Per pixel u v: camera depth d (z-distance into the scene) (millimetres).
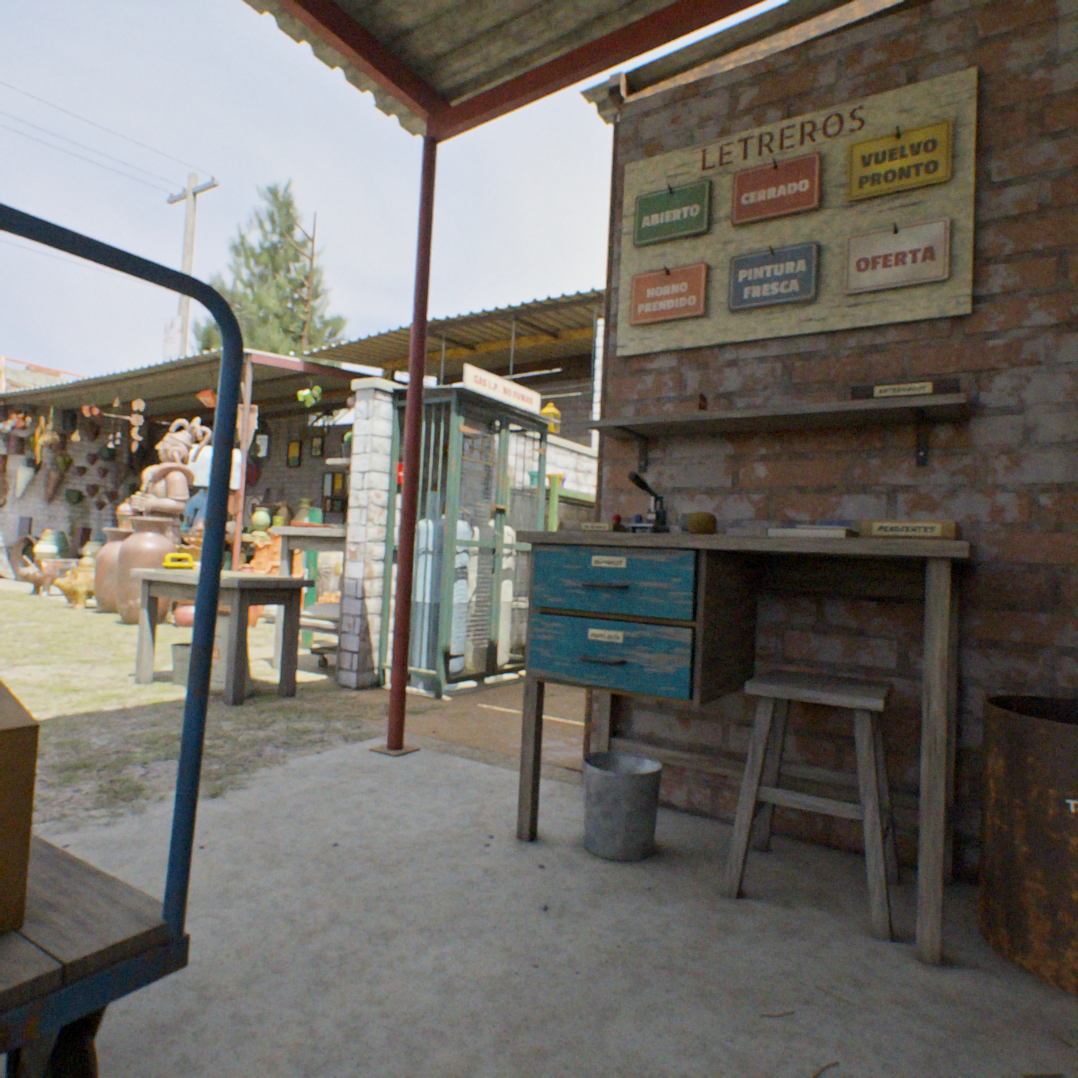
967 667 1716
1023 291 1707
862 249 1870
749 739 1980
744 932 1398
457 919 1393
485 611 3826
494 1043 1042
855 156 1894
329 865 1602
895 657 1800
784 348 1997
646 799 1717
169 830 1751
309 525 4146
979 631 1708
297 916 1373
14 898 789
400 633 2553
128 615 5757
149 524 5857
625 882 1592
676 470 2145
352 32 2301
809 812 1885
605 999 1161
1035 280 1693
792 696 1532
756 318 2025
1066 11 1693
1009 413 1707
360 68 2390
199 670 828
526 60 2513
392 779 2232
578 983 1201
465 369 3659
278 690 3359
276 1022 1064
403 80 2501
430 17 2341
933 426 1788
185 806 826
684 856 1751
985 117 1771
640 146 2281
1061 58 1695
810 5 2246
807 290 1937
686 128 2201
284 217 16913
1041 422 1669
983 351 1740
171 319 15424
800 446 1956
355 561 3691
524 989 1177
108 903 857
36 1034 705
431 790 2146
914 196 1826
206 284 799
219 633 3275
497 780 2275
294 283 16745
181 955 831
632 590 1664
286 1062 983
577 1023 1097
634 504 2211
